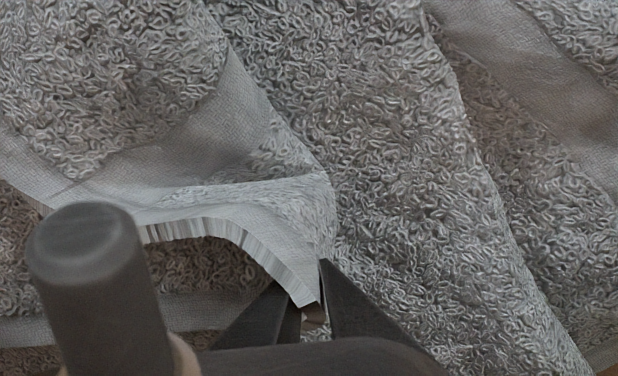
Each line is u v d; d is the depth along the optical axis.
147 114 0.298
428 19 0.313
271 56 0.314
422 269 0.342
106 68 0.290
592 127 0.323
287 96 0.320
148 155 0.309
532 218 0.342
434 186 0.329
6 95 0.302
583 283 0.348
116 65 0.289
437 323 0.348
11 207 0.325
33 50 0.295
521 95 0.321
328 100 0.320
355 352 0.129
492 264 0.335
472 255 0.335
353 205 0.336
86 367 0.100
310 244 0.282
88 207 0.097
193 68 0.290
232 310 0.335
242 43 0.313
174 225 0.290
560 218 0.340
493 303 0.339
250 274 0.331
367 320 0.257
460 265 0.338
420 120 0.319
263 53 0.314
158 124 0.301
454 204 0.330
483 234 0.331
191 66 0.289
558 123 0.325
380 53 0.311
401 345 0.131
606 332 0.361
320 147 0.328
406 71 0.312
